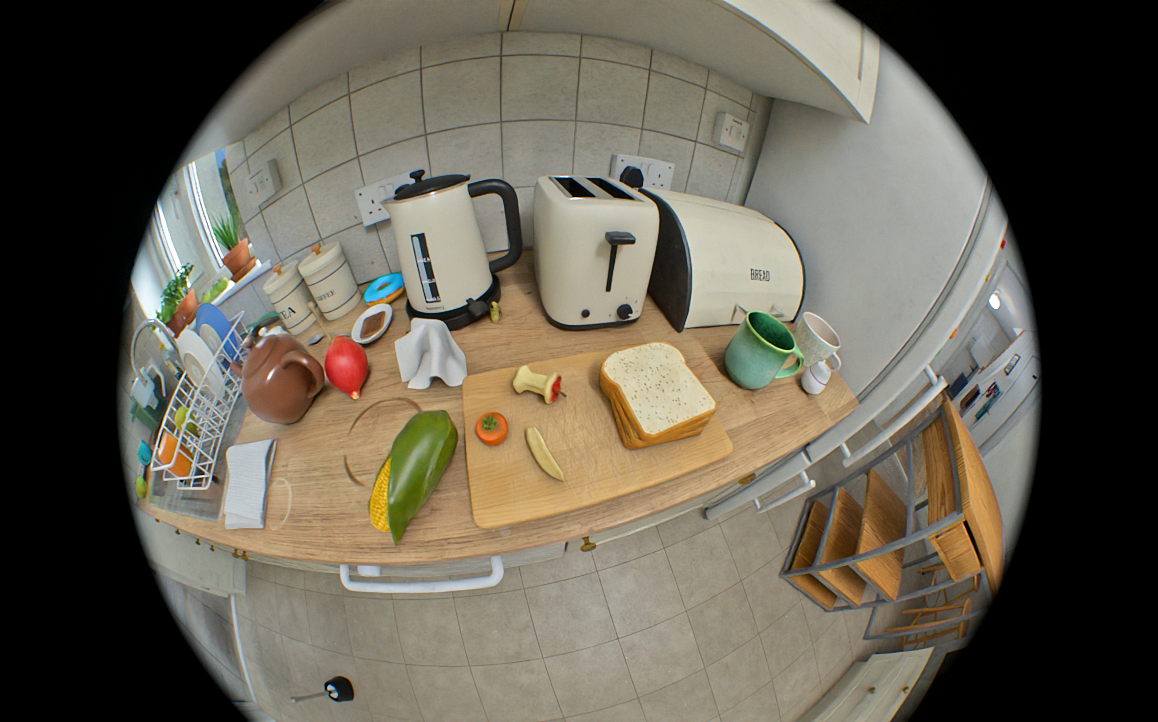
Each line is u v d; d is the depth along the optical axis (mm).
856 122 145
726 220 388
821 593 745
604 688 642
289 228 301
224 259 210
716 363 394
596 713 565
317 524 202
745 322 319
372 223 387
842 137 202
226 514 143
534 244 437
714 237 369
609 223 284
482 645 723
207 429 195
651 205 293
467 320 402
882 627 497
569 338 403
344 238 400
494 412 277
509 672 664
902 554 455
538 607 848
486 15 108
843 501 856
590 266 324
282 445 249
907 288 220
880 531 550
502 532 238
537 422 294
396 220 271
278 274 305
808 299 476
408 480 208
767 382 335
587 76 291
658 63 267
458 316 402
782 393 368
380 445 277
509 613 822
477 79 252
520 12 115
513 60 236
